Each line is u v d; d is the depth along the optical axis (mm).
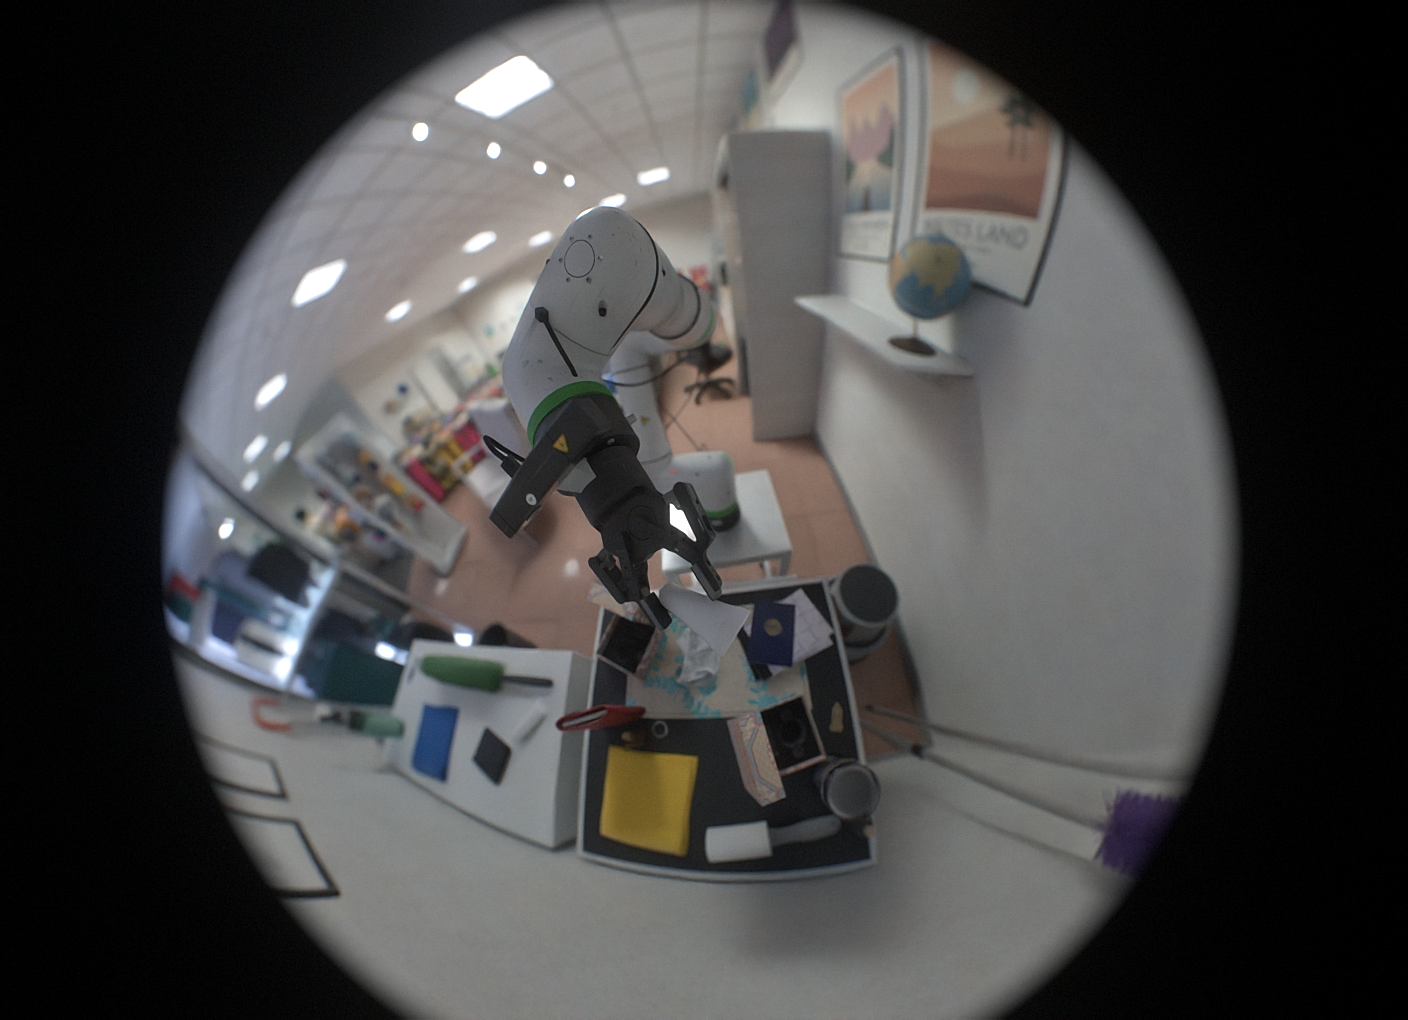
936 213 394
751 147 662
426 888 139
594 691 509
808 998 79
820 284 1238
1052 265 189
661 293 211
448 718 503
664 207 5042
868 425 1262
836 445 1748
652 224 5425
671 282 221
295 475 4247
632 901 241
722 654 204
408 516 1843
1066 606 348
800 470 1983
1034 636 439
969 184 245
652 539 232
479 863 239
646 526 229
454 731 486
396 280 2044
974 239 335
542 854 324
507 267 5563
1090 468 267
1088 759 143
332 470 1073
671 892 270
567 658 561
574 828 410
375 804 248
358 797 234
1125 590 203
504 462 167
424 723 500
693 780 390
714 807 360
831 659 461
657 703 477
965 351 539
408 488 1807
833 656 463
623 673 522
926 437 835
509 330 7439
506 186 1610
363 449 1301
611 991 92
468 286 5093
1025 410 404
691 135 1752
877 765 829
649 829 342
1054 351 277
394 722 470
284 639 463
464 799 390
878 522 1332
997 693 549
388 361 4353
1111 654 220
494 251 3655
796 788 354
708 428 2532
